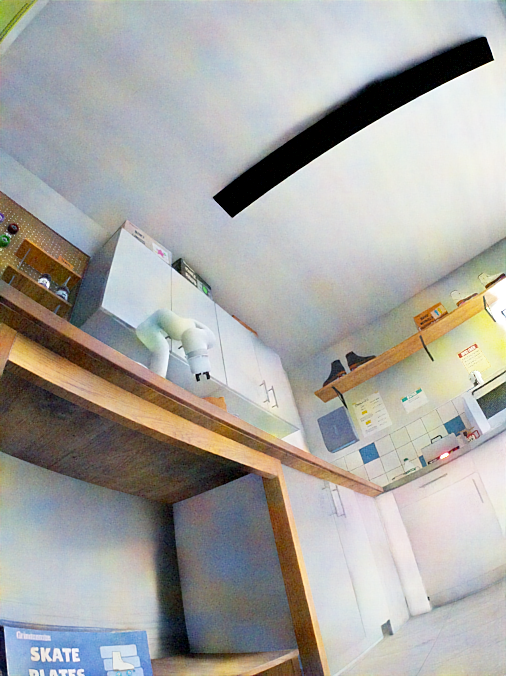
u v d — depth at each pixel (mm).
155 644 920
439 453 2055
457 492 1730
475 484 1648
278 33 1380
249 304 2956
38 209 1656
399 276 2978
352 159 2081
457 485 1752
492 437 1740
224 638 960
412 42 1409
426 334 2754
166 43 1342
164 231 2298
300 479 1309
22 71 1216
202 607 1082
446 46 1401
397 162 2118
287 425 2271
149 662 511
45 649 364
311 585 946
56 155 1699
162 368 1307
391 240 2658
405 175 2205
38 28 1043
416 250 2770
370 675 718
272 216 2356
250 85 1626
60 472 1065
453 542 1590
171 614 1068
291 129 1879
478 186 2300
